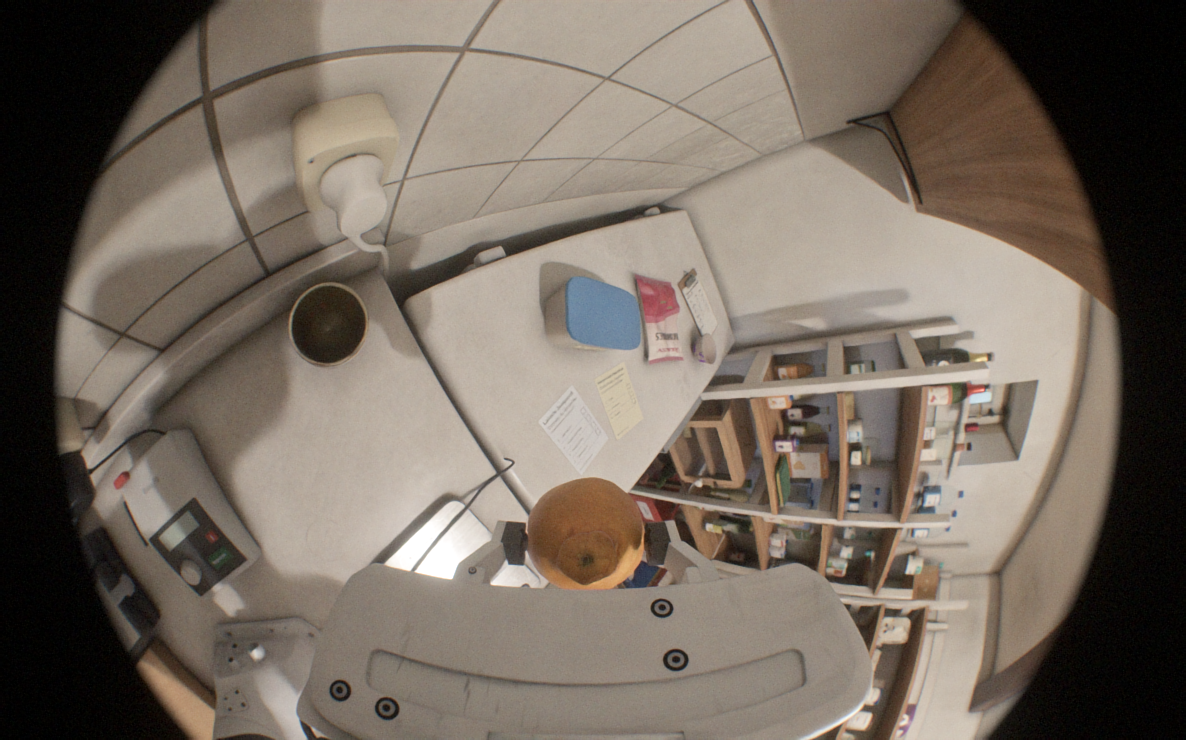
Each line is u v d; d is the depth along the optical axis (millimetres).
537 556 142
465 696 57
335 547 266
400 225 307
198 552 112
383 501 319
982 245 356
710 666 66
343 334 295
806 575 91
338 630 63
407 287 578
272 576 198
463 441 401
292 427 253
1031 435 325
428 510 357
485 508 412
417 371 366
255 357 224
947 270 498
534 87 179
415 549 322
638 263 777
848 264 753
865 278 732
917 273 588
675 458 1327
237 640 120
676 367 852
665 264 867
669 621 84
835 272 799
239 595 155
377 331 333
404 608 81
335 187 113
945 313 559
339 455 290
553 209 593
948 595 652
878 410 886
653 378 775
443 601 88
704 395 1029
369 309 326
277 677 115
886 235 612
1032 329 269
